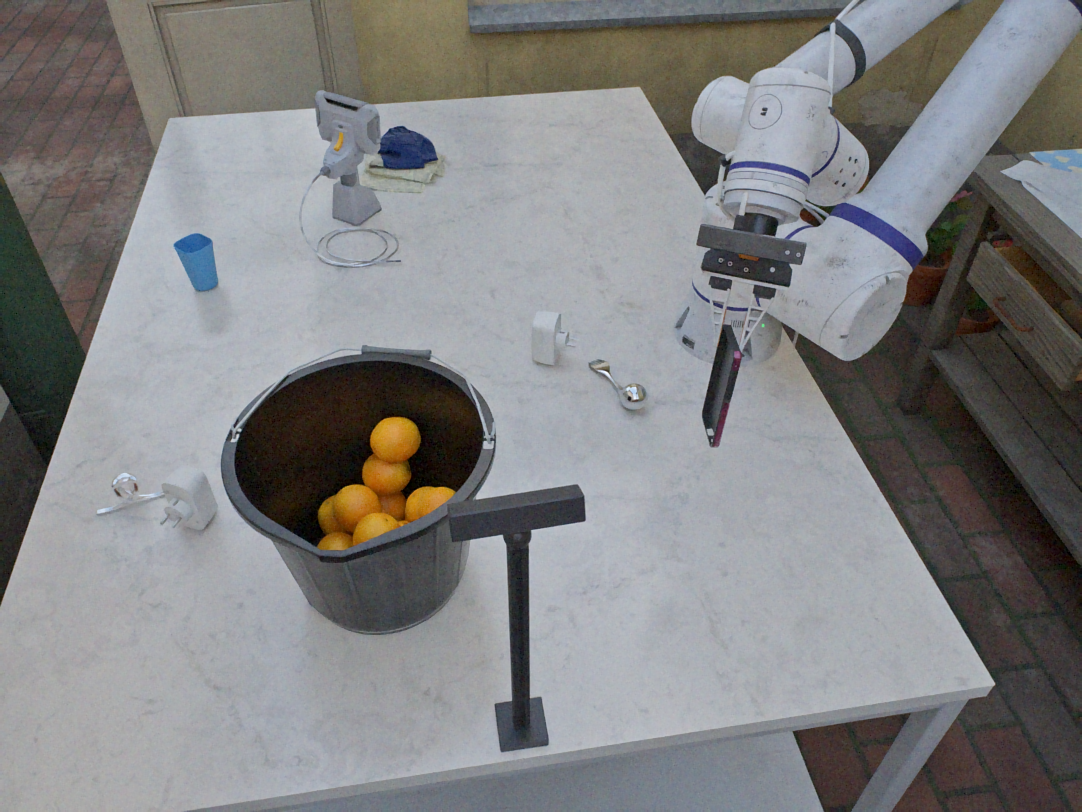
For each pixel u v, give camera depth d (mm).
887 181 1328
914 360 2603
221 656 1141
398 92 2788
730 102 1208
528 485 1361
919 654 1143
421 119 2316
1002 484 2486
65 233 3464
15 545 2120
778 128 1028
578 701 1094
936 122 1305
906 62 2948
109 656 1140
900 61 2943
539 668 1128
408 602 1101
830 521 1308
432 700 1095
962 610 2176
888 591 1216
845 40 1241
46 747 1050
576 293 1737
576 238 1886
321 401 1183
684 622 1179
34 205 3624
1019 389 2393
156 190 2037
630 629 1171
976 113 1284
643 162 2140
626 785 1626
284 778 1023
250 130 2267
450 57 2734
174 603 1201
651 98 2915
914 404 2667
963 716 1970
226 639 1159
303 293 1736
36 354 2273
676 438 1437
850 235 1319
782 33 2823
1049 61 1281
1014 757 1900
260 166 2124
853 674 1122
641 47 2793
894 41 1279
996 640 2114
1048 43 1266
